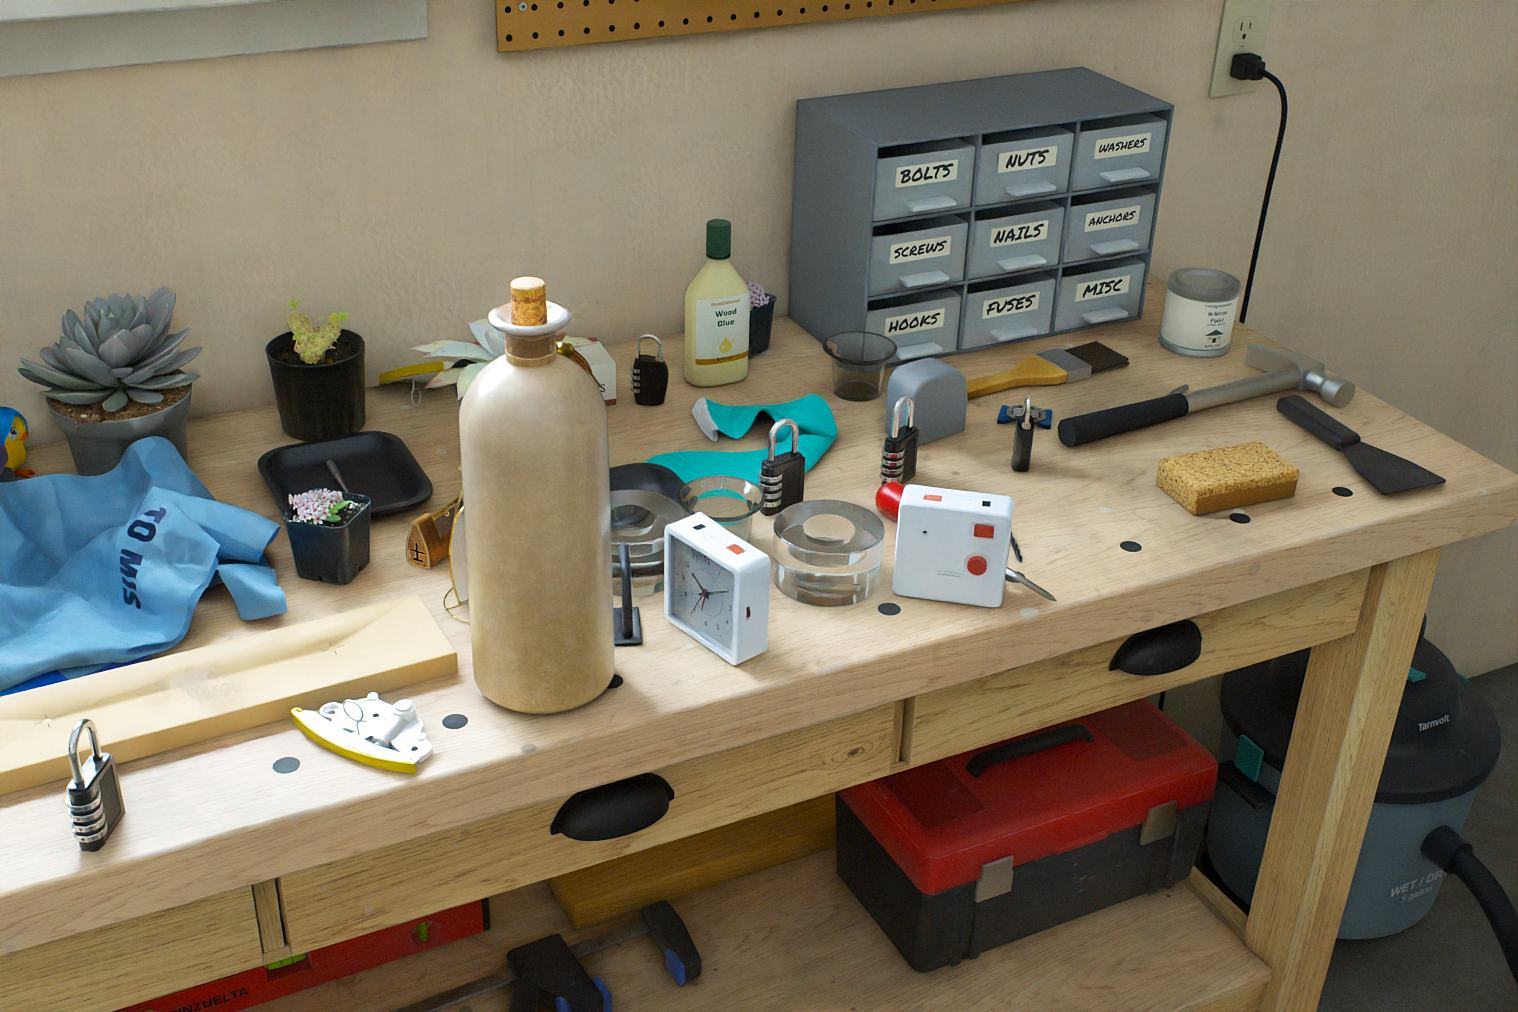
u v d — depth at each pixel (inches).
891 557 56.38
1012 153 66.97
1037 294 70.98
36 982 45.72
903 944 74.84
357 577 54.34
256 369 64.06
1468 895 94.28
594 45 64.11
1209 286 70.44
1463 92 86.45
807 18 66.58
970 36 71.49
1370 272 89.62
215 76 58.41
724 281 65.32
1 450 55.35
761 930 76.54
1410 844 83.73
